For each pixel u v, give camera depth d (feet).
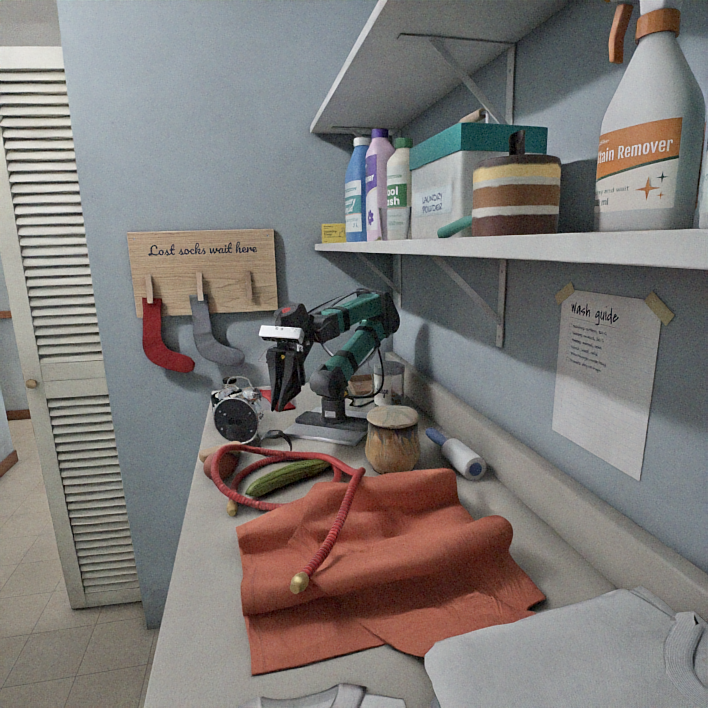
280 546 2.336
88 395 5.288
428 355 4.370
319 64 4.612
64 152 4.745
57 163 4.757
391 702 1.536
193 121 4.479
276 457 3.344
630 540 1.939
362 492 2.491
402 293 4.978
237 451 3.376
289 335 3.130
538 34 2.434
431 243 1.848
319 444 3.645
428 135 3.980
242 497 2.719
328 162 4.841
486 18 2.332
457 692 1.326
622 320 2.032
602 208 1.384
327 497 2.472
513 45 2.635
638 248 0.867
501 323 3.019
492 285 3.127
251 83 4.517
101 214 4.480
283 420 4.165
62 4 4.030
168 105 4.400
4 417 9.816
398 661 1.714
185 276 4.728
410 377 4.601
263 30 4.435
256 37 4.435
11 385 12.538
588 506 2.188
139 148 4.427
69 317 5.112
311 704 1.547
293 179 4.802
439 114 3.730
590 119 2.126
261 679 1.651
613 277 2.072
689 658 1.444
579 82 2.173
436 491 2.588
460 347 3.683
